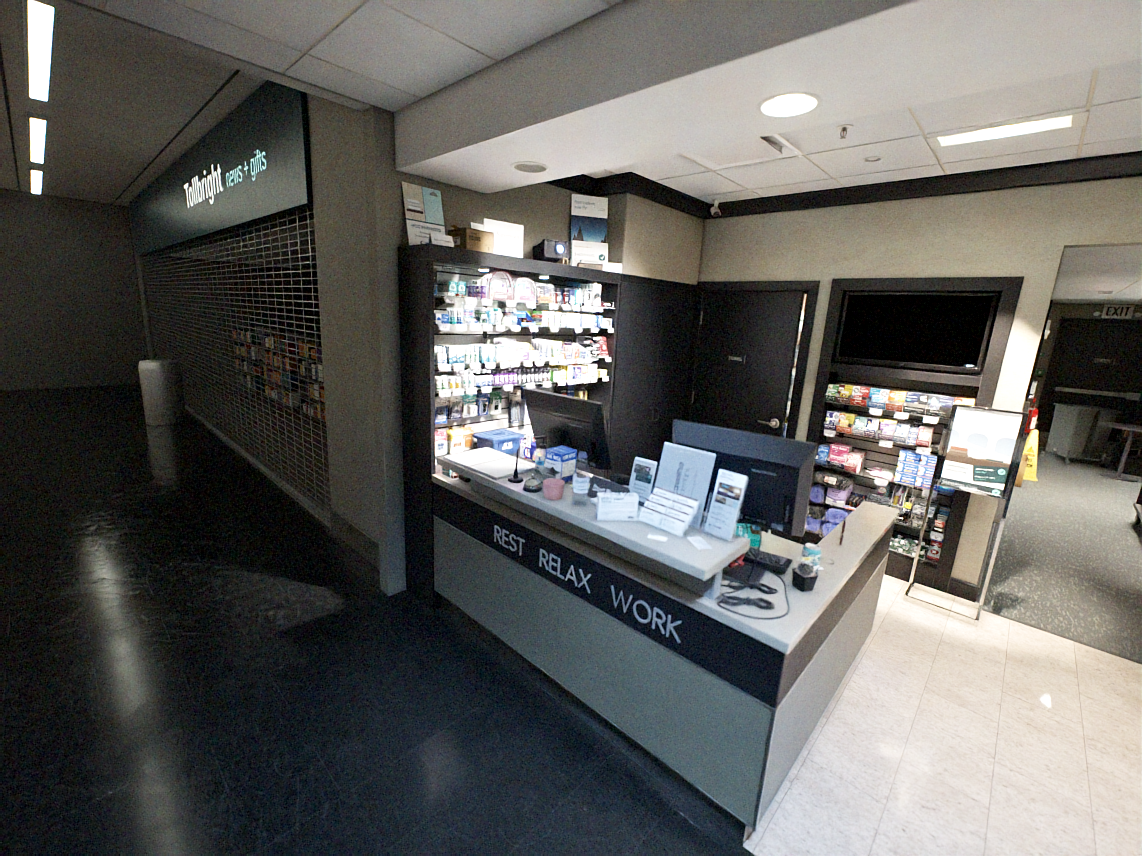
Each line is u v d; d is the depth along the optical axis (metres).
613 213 3.785
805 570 1.808
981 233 3.222
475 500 2.602
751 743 1.665
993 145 2.701
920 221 3.433
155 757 2.023
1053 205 2.982
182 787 1.905
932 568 3.628
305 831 1.770
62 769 1.953
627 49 1.647
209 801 1.858
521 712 2.345
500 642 2.709
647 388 4.363
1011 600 3.566
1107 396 8.046
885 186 3.481
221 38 1.995
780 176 3.461
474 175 2.769
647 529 1.793
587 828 1.830
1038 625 3.272
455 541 2.815
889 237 3.568
